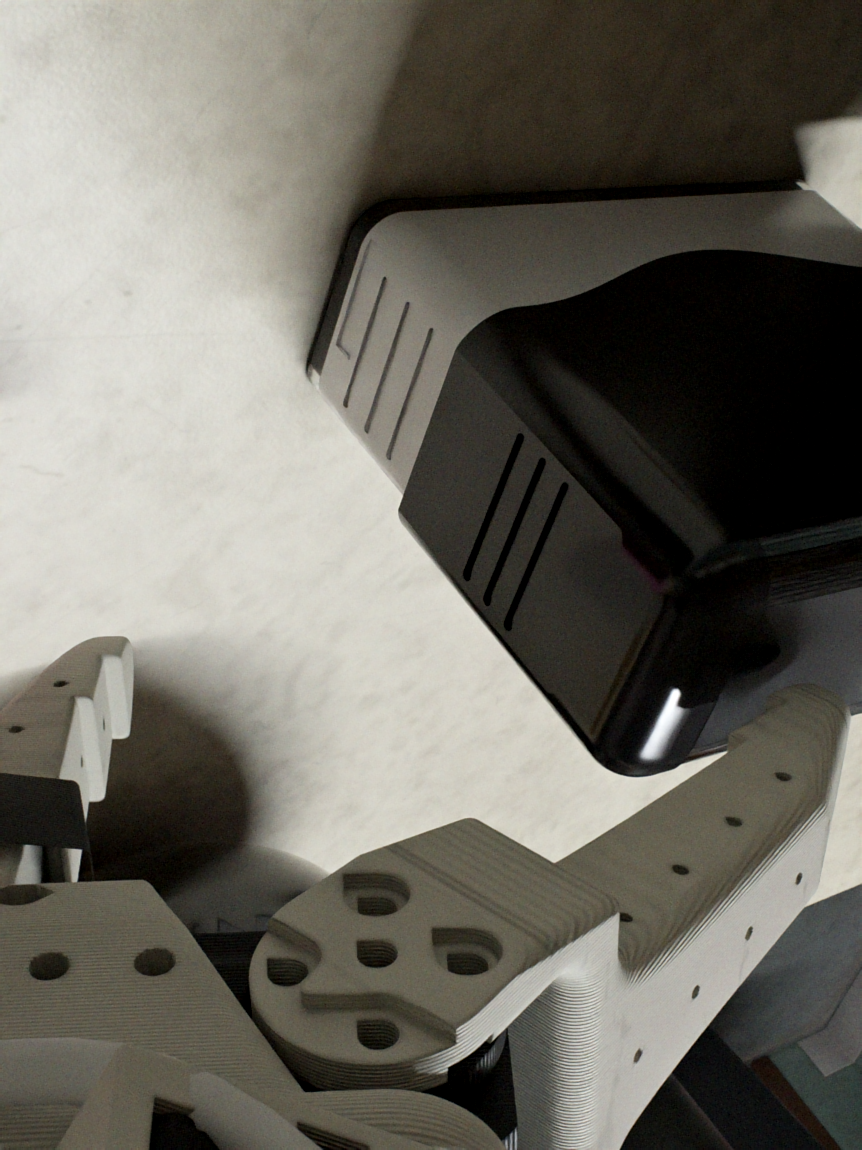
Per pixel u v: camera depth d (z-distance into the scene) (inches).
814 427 8.91
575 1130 6.67
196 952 5.94
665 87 10.20
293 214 9.38
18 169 8.34
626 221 10.20
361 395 9.75
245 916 10.99
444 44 9.17
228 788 12.38
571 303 9.14
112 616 10.64
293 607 11.47
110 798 11.77
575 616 8.52
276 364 10.01
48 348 9.11
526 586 8.81
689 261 9.84
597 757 8.60
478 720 13.49
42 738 7.96
